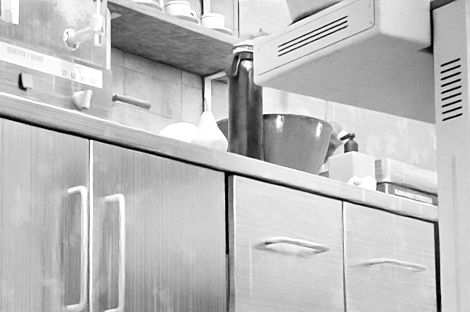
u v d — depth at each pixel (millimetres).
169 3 3092
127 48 3174
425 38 2032
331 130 2856
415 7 2026
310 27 2112
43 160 2143
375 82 2220
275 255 2546
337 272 2684
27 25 2449
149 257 2296
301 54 2126
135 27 3030
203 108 3388
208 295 2396
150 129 3239
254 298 2488
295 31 2143
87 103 2503
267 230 2536
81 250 2137
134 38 3104
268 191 2551
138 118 3213
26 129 2123
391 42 2021
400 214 2884
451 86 2003
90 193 2213
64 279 2149
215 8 3463
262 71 2209
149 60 3261
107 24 2688
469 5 1991
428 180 3240
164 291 2315
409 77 2195
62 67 2501
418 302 2885
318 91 2268
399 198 2859
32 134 2131
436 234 3118
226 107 3454
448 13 2020
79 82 2530
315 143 2785
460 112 1984
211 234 2419
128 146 2290
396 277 2834
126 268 2254
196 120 3364
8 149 2092
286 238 2511
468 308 1941
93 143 2227
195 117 3362
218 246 2430
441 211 2001
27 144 2122
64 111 2176
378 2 1986
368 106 2360
